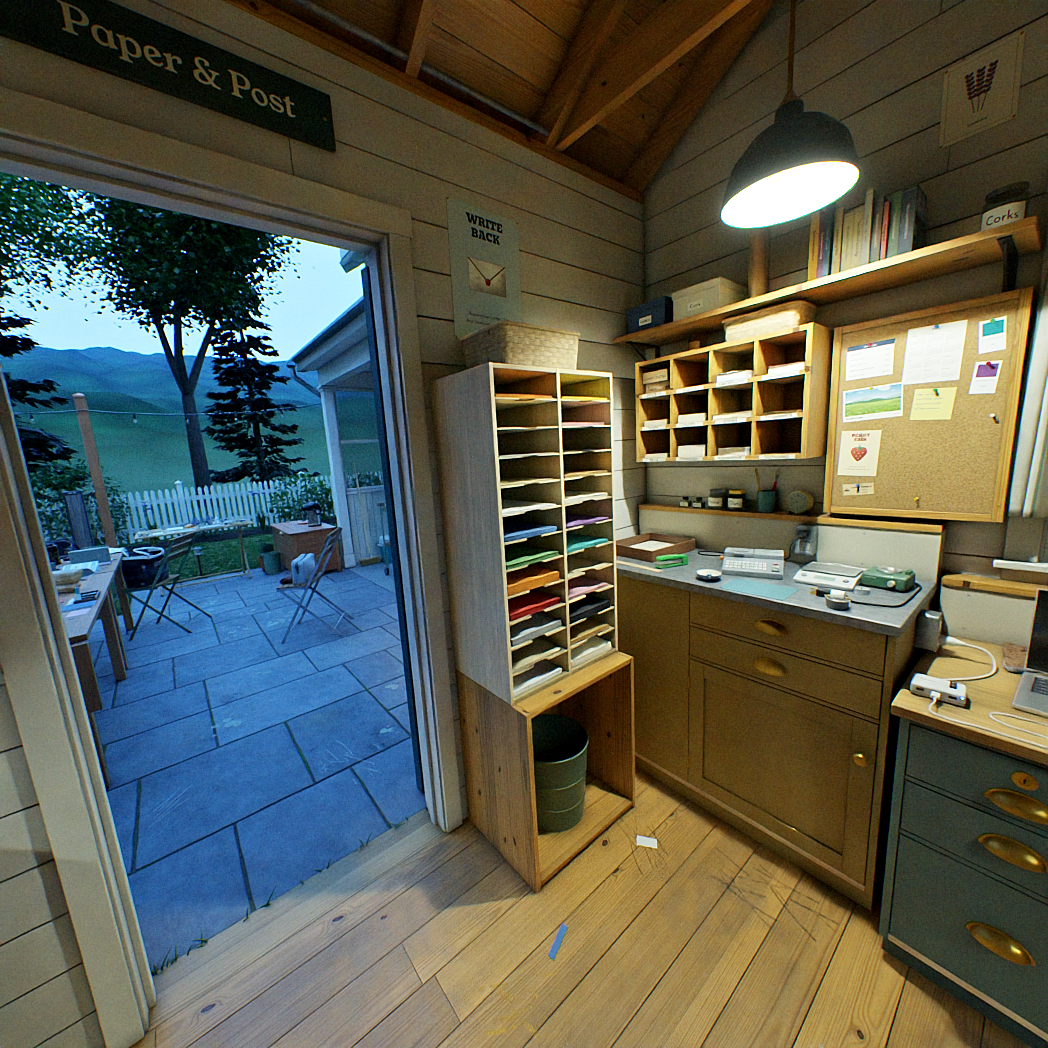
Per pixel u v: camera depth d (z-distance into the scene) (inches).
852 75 55.19
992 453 48.72
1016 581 50.56
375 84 48.82
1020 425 47.02
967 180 49.16
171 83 37.85
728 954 47.27
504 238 61.23
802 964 45.97
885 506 56.66
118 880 42.89
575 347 56.65
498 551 50.08
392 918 53.16
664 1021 42.16
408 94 51.18
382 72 49.09
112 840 42.31
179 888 58.71
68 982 39.79
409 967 47.94
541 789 60.76
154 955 50.74
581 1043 40.99
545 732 70.32
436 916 53.05
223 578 210.77
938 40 49.26
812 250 55.33
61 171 36.12
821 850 52.64
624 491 83.59
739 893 53.49
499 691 54.51
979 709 39.57
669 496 84.13
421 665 61.79
